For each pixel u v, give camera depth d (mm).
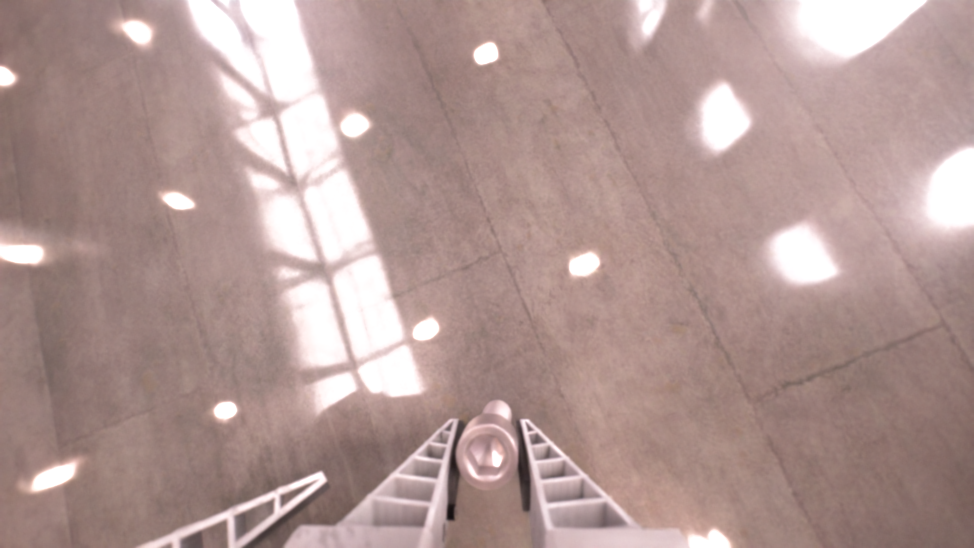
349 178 161
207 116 174
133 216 169
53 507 151
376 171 160
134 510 147
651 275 141
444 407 141
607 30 160
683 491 128
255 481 144
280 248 159
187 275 162
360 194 159
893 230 135
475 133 158
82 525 148
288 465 144
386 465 140
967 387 124
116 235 169
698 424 131
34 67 190
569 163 152
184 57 181
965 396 124
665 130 150
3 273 172
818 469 125
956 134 138
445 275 149
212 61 179
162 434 151
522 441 109
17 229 175
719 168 145
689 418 132
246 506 80
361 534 60
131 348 159
